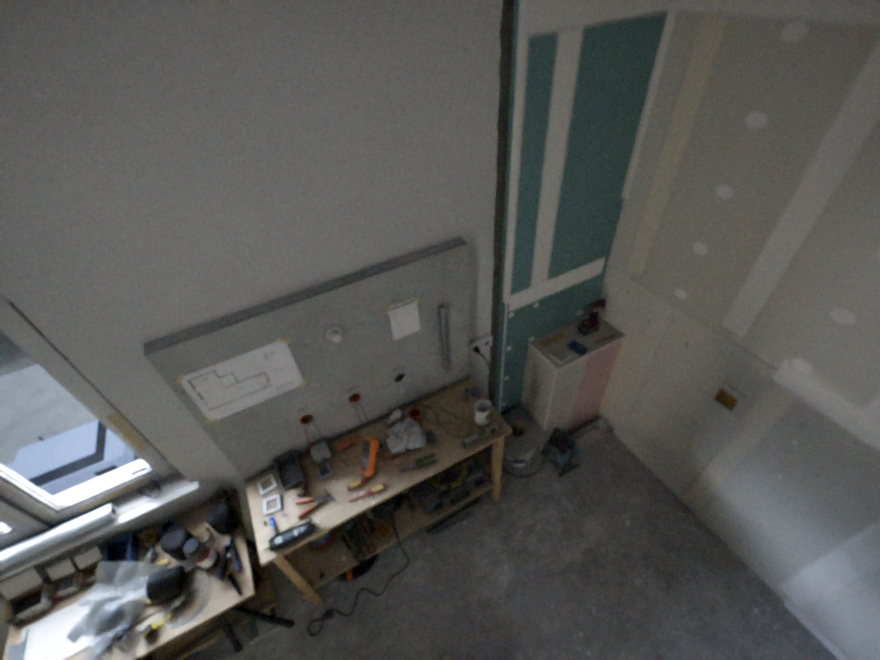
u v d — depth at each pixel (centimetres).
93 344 143.9
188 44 110.6
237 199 138.7
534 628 229.3
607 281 260.1
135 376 158.1
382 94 141.2
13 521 178.8
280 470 214.7
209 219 138.2
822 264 156.2
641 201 216.5
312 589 227.7
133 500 199.3
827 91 137.2
